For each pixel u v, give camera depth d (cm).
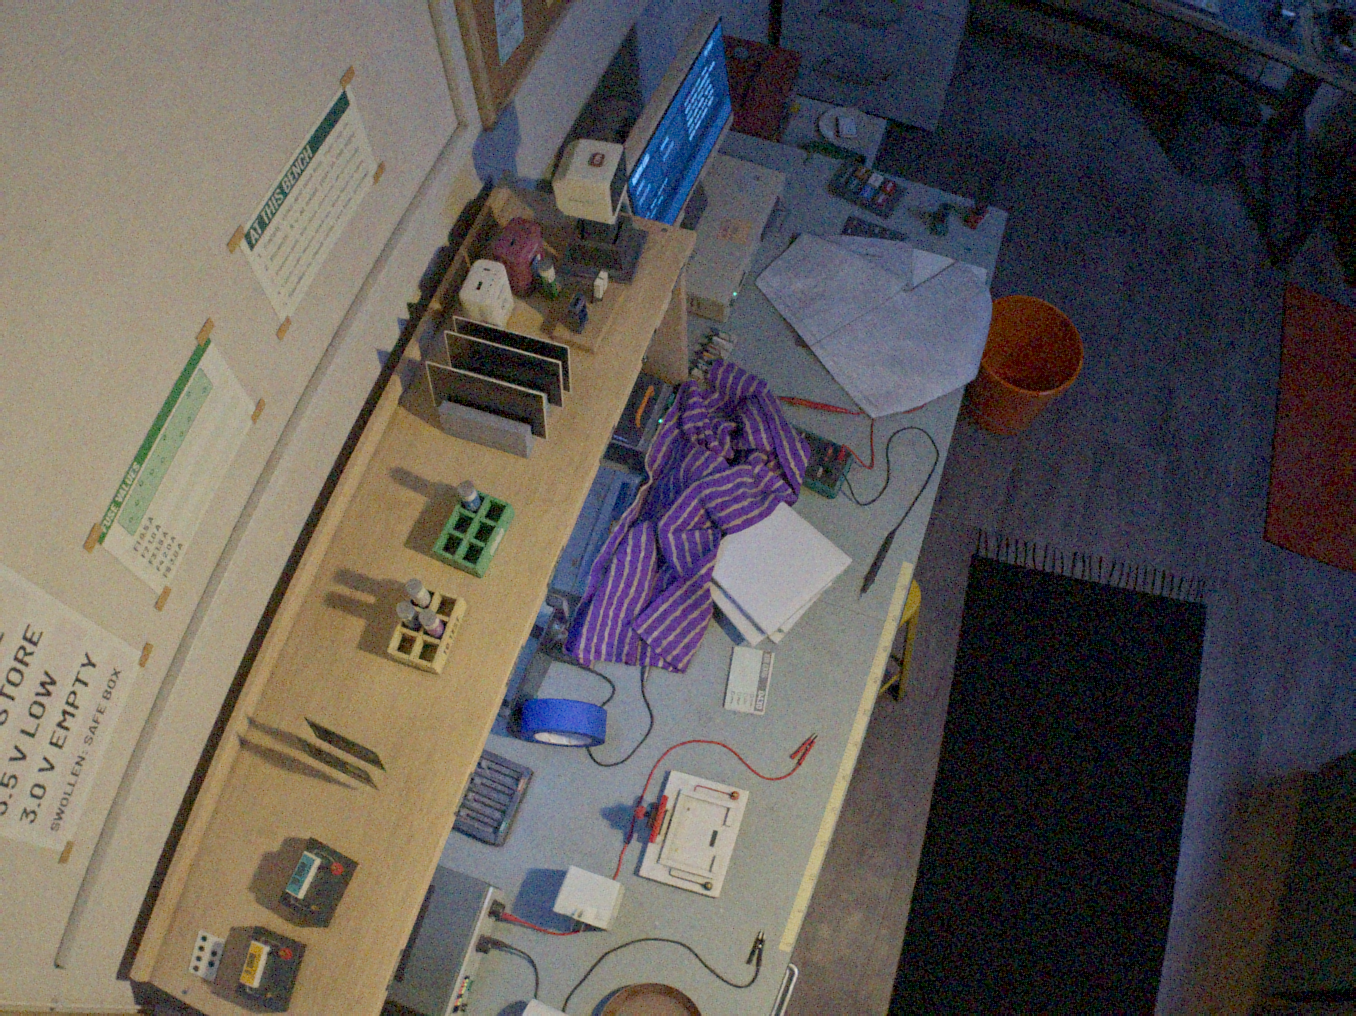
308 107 95.9
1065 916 219.3
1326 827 208.6
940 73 270.3
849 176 193.9
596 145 123.6
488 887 140.6
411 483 127.6
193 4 73.8
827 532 169.9
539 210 142.4
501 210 142.6
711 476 163.0
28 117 61.7
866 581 166.1
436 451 129.1
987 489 257.6
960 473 259.2
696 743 157.9
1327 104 288.1
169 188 80.4
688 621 162.5
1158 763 231.4
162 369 88.1
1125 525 253.7
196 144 81.7
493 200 139.6
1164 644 241.7
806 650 162.9
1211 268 282.8
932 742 235.1
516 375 127.1
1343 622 242.9
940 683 240.1
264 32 84.4
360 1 96.9
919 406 178.1
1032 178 293.9
